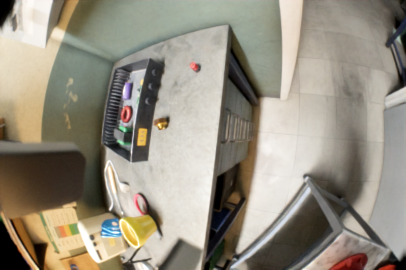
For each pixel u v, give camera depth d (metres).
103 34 0.373
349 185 0.720
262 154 1.076
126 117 0.468
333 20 0.826
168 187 0.384
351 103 0.780
